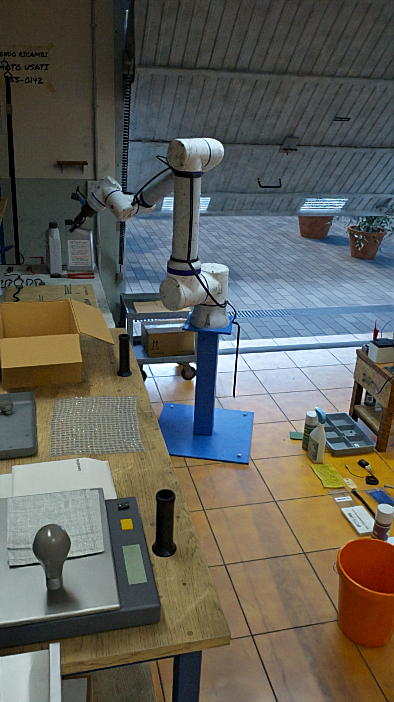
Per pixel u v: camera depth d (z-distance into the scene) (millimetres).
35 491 1207
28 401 1597
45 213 3501
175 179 2519
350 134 4266
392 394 2962
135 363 1859
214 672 1878
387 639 1988
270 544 2426
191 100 3746
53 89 3247
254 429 3259
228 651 1951
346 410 3505
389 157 4585
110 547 1007
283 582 2239
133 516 1115
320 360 4160
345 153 4452
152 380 3757
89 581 935
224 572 2273
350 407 3372
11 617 865
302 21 3303
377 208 5164
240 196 4747
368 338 4586
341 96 3894
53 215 3516
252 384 3766
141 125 3893
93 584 930
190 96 3700
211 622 960
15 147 3320
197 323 2874
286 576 2268
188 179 2488
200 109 3817
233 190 4712
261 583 2230
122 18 3193
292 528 2523
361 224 6572
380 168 4704
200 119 3916
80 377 1718
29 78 3197
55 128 3330
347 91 3859
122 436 1464
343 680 1872
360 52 3555
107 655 896
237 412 3400
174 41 3300
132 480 1301
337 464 2981
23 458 1359
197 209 2564
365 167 4651
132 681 1565
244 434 3182
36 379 1680
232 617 2079
